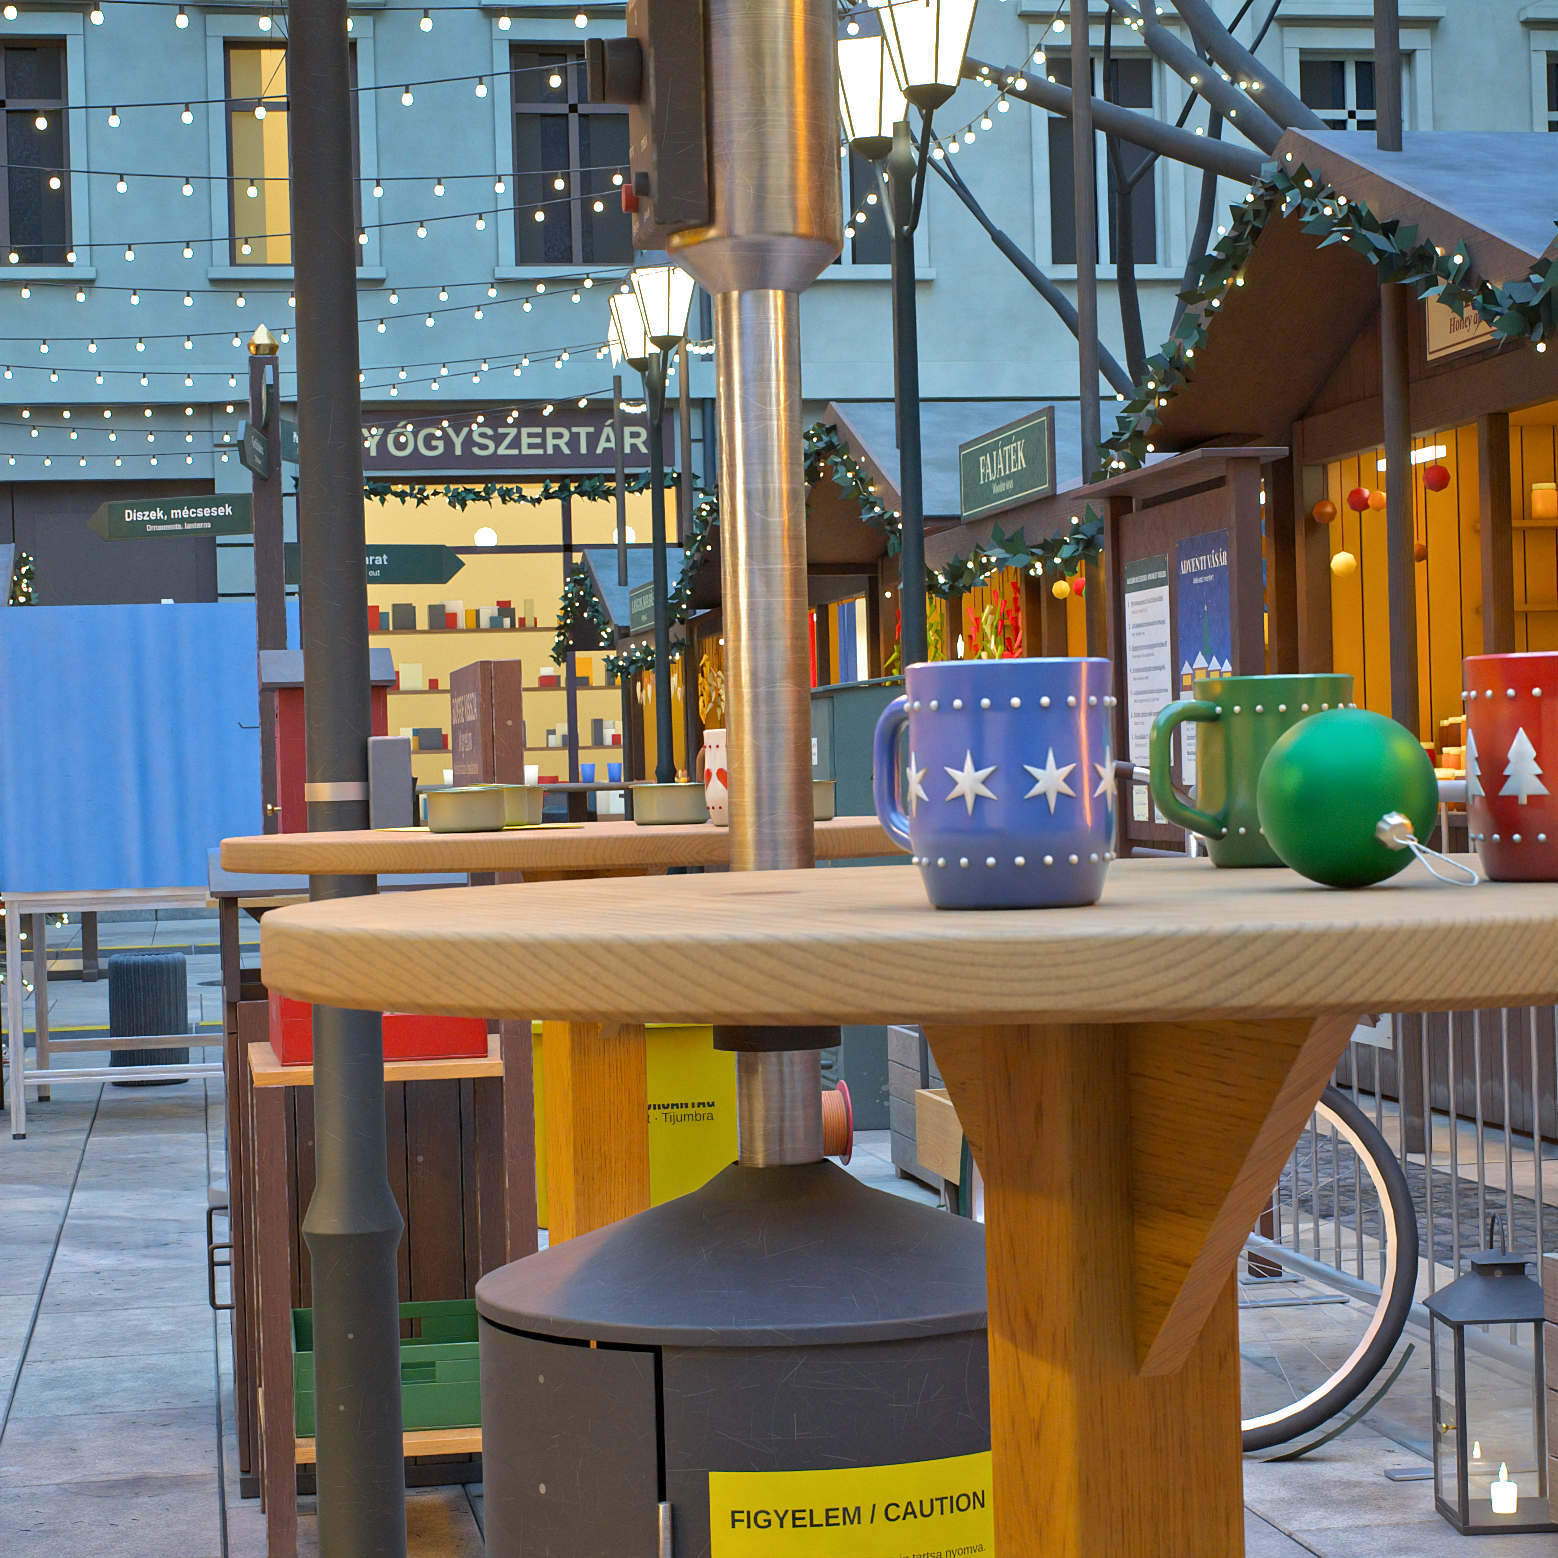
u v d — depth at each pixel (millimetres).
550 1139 3151
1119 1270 1331
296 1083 4661
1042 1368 1346
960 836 1160
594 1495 2094
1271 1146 1246
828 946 1045
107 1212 8838
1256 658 7136
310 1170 5277
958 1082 1484
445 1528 5012
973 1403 2092
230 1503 5230
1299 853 1249
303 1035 4728
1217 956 1024
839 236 2241
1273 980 1024
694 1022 1069
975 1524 2091
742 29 2198
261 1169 4650
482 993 1117
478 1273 5239
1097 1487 1326
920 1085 7941
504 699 4712
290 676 7232
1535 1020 5198
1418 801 1240
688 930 1085
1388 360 9311
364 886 3643
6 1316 7144
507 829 3132
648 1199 3124
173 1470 5495
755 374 2231
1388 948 1029
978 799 1157
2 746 10699
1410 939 1030
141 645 10766
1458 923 1033
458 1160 5319
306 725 3653
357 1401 3624
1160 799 1506
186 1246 8147
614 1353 2083
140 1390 6224
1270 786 1254
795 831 2238
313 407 3633
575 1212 3096
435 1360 4763
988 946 1031
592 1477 2094
